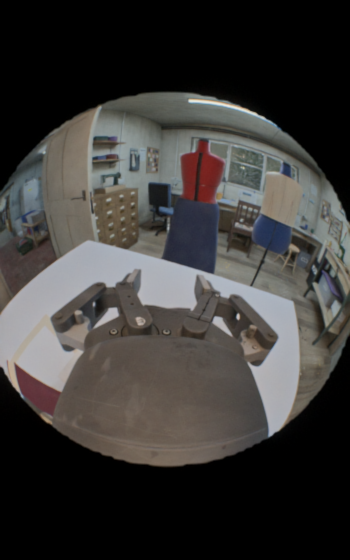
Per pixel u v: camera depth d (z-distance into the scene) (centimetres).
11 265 193.1
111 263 73.7
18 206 276.0
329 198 117.5
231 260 230.8
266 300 59.5
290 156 148.9
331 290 104.3
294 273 220.0
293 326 47.9
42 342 37.3
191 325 7.1
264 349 7.4
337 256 96.8
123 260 76.1
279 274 212.7
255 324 8.5
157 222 337.0
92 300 10.0
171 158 273.6
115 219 184.6
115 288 12.0
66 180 94.4
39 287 56.7
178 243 130.3
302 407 45.8
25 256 217.4
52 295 54.2
